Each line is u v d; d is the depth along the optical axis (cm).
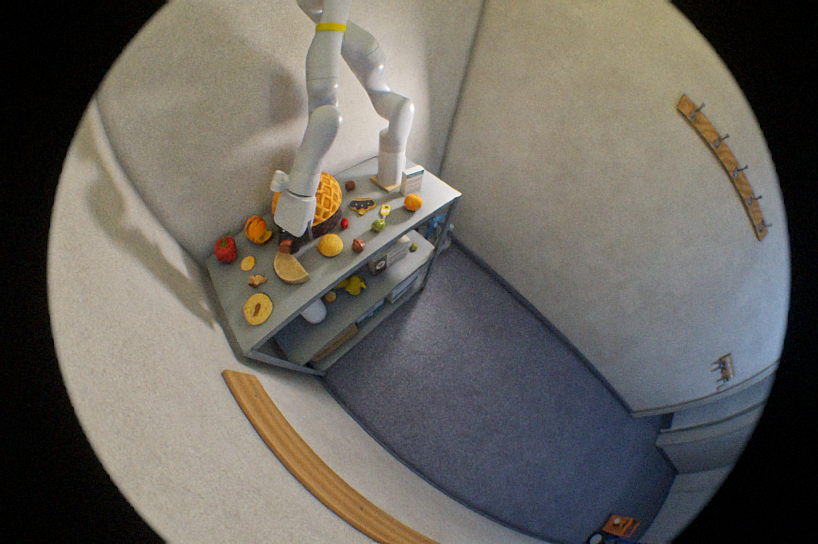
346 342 123.8
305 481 26.4
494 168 113.8
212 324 43.2
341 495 29.7
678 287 61.6
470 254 174.5
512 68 67.7
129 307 13.9
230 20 13.0
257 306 51.0
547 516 78.2
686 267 54.5
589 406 126.2
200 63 17.1
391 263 108.0
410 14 41.7
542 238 118.8
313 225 58.9
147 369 12.8
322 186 57.0
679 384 70.6
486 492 93.3
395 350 135.4
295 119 52.4
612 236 84.0
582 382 136.2
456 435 113.2
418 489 71.1
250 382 40.3
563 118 69.4
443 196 81.3
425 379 128.9
